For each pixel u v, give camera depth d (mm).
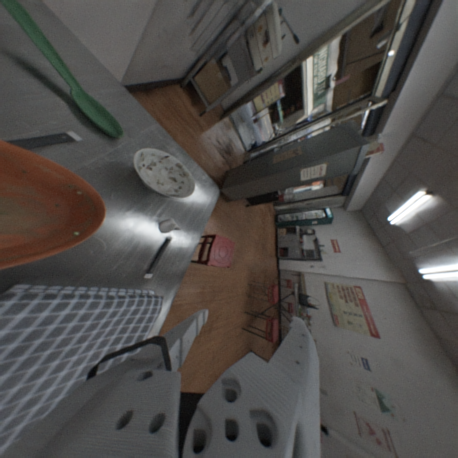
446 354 2106
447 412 1849
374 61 2400
